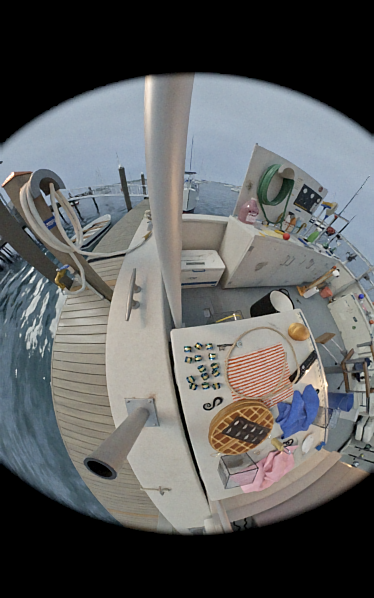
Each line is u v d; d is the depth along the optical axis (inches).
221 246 49.39
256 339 11.77
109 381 9.67
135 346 12.42
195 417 7.14
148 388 10.01
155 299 16.06
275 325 12.87
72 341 39.86
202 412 7.47
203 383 8.70
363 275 31.98
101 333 44.83
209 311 51.31
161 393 9.87
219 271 45.83
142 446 5.45
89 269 20.83
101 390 31.36
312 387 7.63
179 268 4.87
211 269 43.96
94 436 16.81
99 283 25.18
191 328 11.96
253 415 6.22
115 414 7.50
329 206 18.10
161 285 17.57
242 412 6.45
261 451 4.06
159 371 11.23
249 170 16.44
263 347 11.29
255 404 6.95
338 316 50.17
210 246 51.96
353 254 38.38
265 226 34.05
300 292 62.25
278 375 9.46
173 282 5.50
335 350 40.93
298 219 32.10
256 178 18.80
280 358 10.54
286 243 29.16
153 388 10.09
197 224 39.55
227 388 8.89
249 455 3.93
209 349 10.93
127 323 13.81
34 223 4.64
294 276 51.60
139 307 15.18
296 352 10.98
